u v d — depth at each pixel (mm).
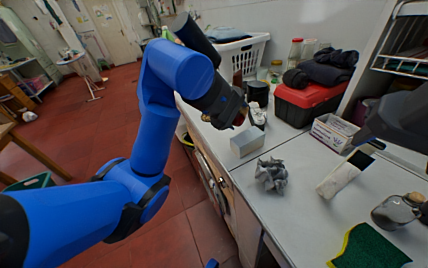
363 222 282
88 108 3145
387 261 239
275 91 541
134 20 4753
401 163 383
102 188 231
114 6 5031
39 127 2763
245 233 502
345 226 301
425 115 128
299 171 406
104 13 5027
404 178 358
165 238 1143
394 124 151
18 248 121
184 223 1207
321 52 490
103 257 1097
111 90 3821
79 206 177
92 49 5337
